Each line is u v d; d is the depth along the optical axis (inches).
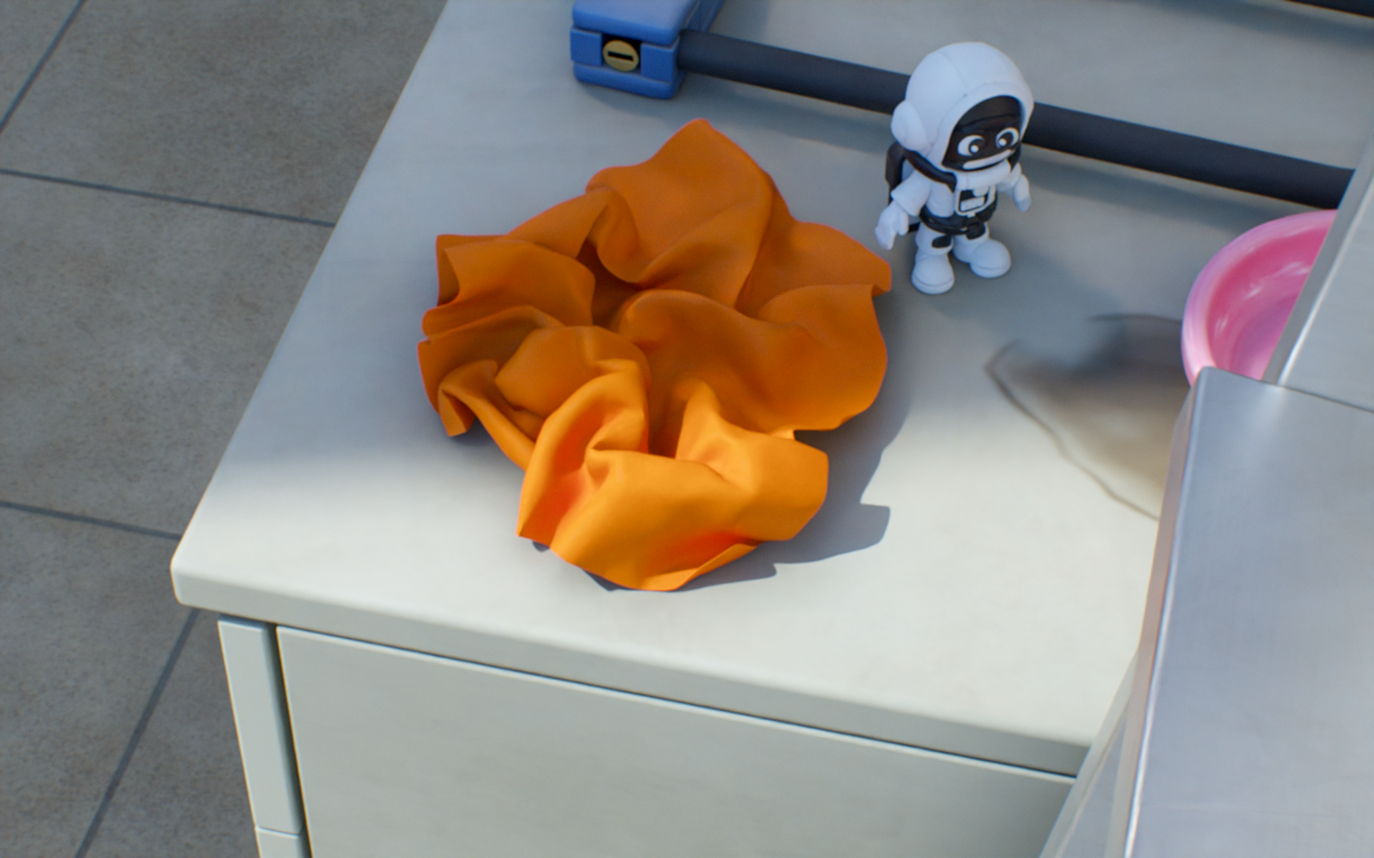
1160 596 22.50
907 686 31.06
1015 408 34.11
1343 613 22.48
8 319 80.66
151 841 67.82
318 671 33.01
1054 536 32.64
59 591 73.41
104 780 69.10
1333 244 23.28
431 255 35.97
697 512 31.59
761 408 33.96
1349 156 37.49
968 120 33.57
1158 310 35.34
